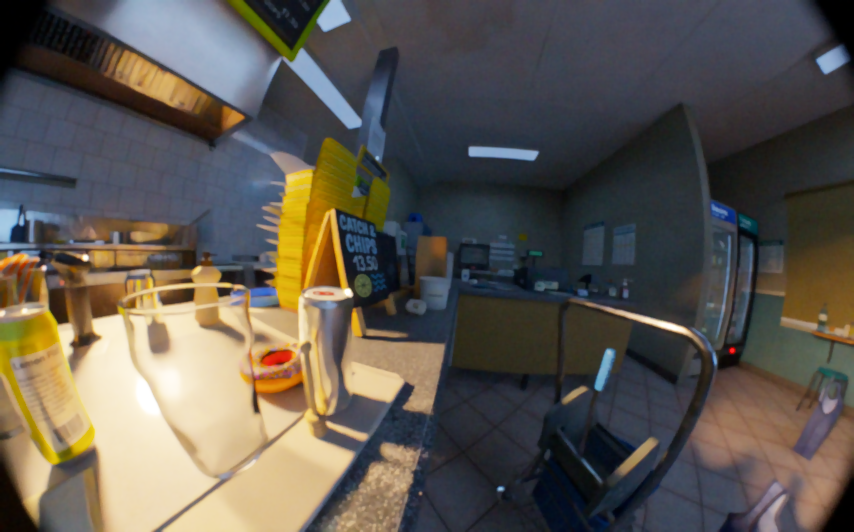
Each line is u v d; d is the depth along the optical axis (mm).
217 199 1212
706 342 99
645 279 1503
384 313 578
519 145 2419
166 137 603
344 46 943
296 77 1158
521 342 1206
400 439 148
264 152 1608
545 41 828
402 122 2048
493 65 1190
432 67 1294
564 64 978
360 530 61
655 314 1307
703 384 91
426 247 786
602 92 1097
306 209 430
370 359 300
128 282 128
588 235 2730
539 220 3807
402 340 394
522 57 1039
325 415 140
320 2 388
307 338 141
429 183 4138
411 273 1078
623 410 833
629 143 1568
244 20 429
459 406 1112
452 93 1622
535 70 1136
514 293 1185
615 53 677
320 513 65
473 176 3786
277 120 1632
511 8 643
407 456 129
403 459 125
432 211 4295
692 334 116
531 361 1194
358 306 404
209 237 1193
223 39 400
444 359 330
